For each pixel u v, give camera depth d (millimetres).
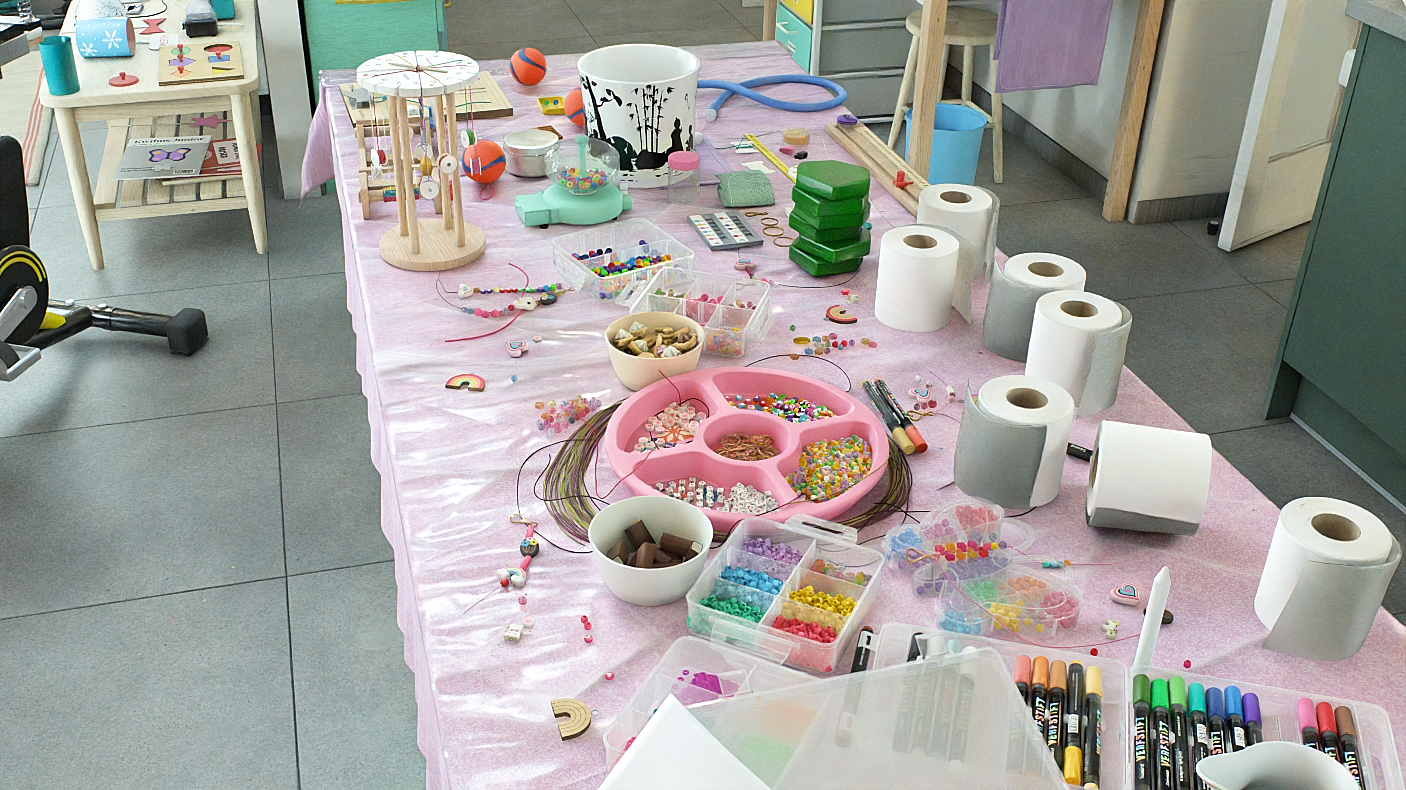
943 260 1658
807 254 1823
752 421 1479
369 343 1670
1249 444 2907
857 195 1783
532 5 5555
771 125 2305
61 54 3161
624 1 5636
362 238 1893
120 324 3126
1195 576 1306
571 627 1222
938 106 3871
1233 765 903
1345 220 2672
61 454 2762
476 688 1154
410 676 2247
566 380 1584
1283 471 2823
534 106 2355
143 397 2953
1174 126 3738
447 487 1399
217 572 2459
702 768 988
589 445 1467
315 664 2265
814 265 1804
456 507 1370
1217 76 3695
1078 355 1527
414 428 1490
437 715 1132
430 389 1559
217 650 2286
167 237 3633
